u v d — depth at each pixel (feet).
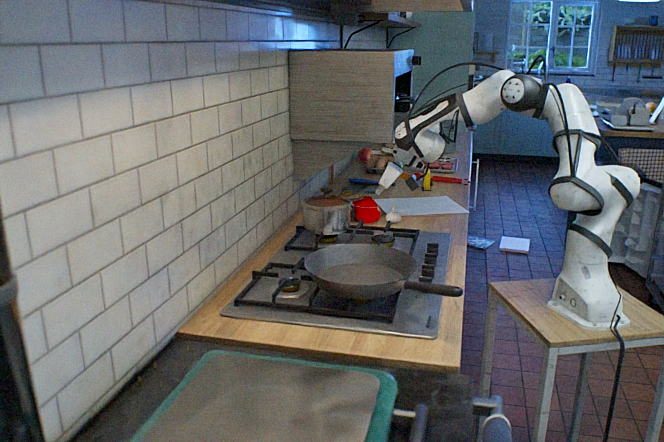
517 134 24.490
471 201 19.049
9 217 2.609
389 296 4.839
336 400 3.220
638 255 12.828
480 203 18.816
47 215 2.857
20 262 2.696
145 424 3.046
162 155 3.917
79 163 3.071
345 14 7.749
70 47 2.925
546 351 4.641
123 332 3.598
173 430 2.960
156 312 3.984
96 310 3.309
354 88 6.320
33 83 2.692
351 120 6.432
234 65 4.981
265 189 5.984
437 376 3.786
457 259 5.726
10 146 2.583
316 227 5.926
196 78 4.315
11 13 2.519
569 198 4.685
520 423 7.955
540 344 4.745
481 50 25.633
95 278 3.281
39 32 2.700
